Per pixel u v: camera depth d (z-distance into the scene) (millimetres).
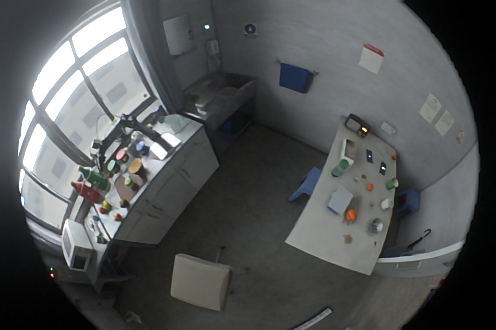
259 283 1249
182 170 1302
